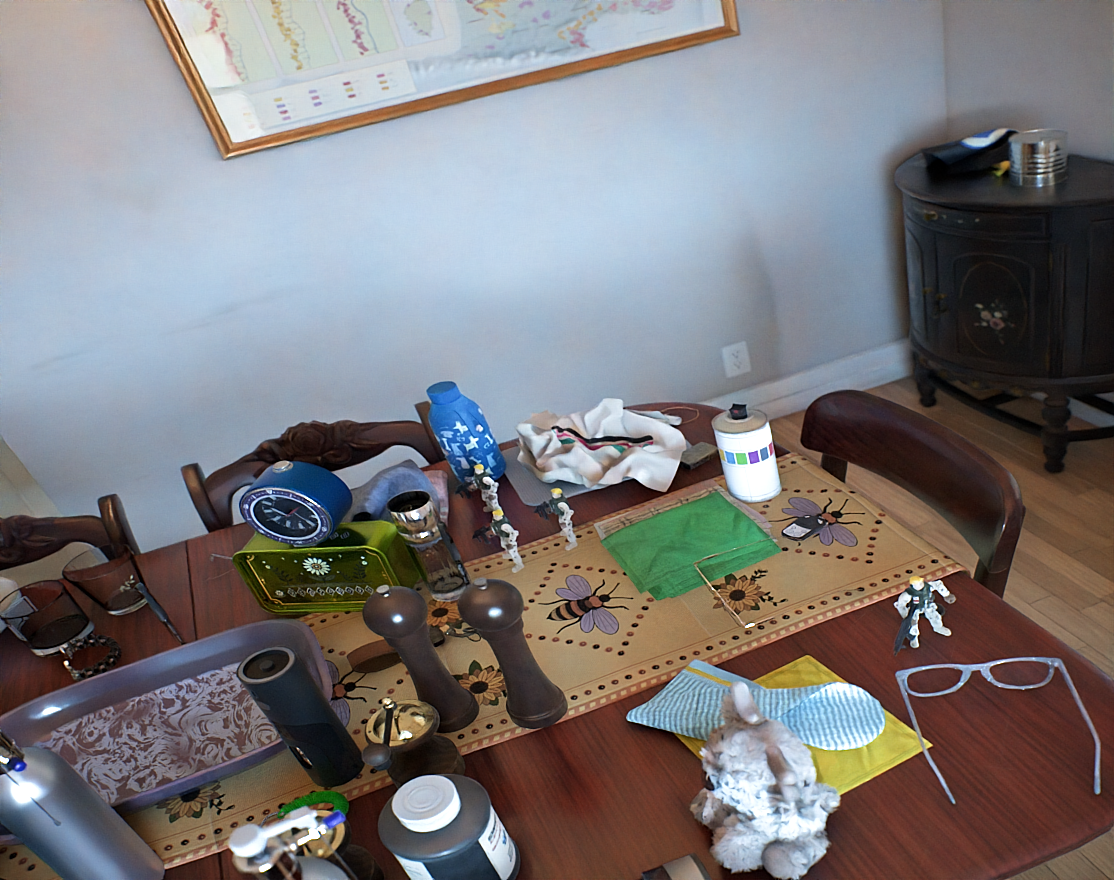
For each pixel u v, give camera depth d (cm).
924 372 266.6
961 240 212.4
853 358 283.3
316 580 122.9
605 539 124.7
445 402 137.6
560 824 90.0
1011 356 221.7
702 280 255.7
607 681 104.8
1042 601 199.9
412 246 226.7
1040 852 79.3
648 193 238.3
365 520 133.7
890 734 92.0
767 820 79.5
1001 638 100.2
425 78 207.0
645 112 227.7
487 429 140.2
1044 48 215.5
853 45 235.2
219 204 208.8
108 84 191.0
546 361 253.6
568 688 105.0
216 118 198.0
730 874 82.4
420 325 237.5
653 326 258.3
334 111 204.8
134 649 125.9
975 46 233.3
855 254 266.6
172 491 239.6
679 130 232.5
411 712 92.3
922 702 94.7
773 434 276.8
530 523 134.7
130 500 237.3
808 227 257.5
